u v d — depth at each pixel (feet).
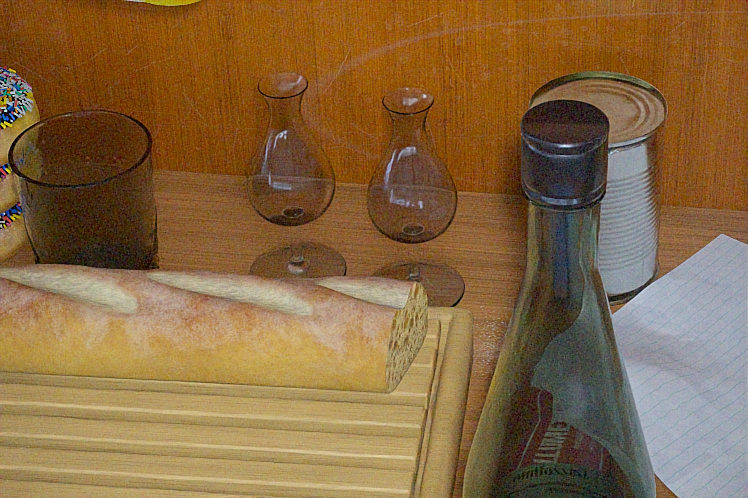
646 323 3.549
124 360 3.238
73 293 3.277
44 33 3.901
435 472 3.079
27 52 3.936
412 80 3.800
